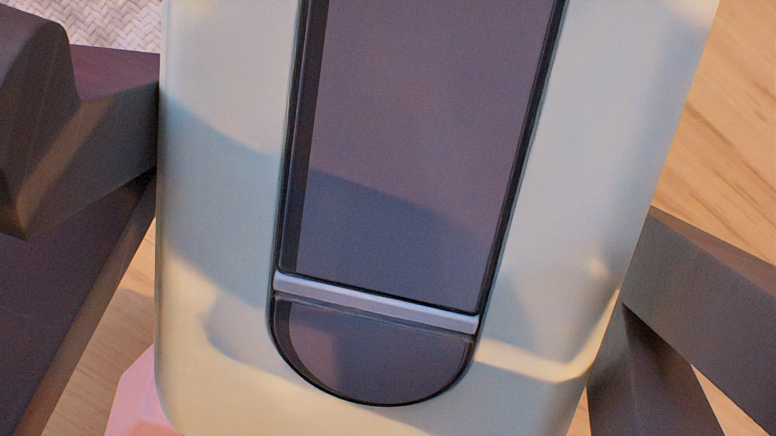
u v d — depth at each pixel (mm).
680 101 103
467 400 126
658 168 108
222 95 107
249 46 104
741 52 177
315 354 125
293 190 112
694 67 101
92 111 91
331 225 114
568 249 112
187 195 115
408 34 99
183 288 123
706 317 113
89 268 114
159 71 117
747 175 190
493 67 100
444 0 97
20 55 69
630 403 124
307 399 130
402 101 104
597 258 112
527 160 106
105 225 119
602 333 122
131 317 235
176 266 122
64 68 79
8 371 104
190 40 104
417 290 117
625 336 129
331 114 106
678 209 197
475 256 113
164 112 111
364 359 124
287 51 103
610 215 108
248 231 117
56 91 79
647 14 95
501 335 120
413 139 106
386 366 124
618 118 102
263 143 110
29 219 83
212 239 118
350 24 100
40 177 83
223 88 107
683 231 126
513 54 99
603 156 105
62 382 114
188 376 131
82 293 112
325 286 119
